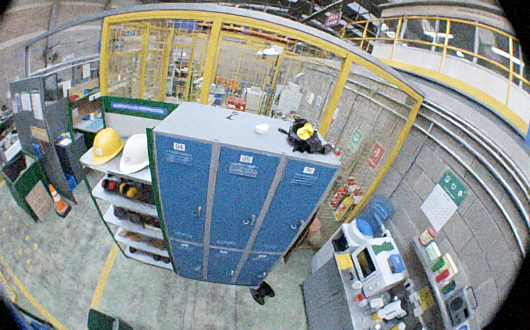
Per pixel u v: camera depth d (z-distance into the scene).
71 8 2.940
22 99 0.820
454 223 0.685
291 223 1.049
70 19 3.310
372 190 1.712
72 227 1.498
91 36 5.401
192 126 0.810
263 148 0.785
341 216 2.128
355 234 1.516
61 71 4.334
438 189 0.927
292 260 2.172
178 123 0.805
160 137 0.723
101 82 1.030
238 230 1.074
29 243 0.816
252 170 0.822
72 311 0.650
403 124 1.435
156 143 0.738
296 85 4.825
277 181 0.866
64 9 2.556
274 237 1.128
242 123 0.969
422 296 0.683
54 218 1.406
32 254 0.752
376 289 0.917
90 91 2.263
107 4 5.076
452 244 0.638
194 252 1.248
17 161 1.059
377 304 0.906
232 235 1.105
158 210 1.053
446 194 0.833
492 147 0.414
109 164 0.921
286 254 1.357
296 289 1.803
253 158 0.791
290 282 1.881
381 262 1.029
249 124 0.979
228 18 0.906
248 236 1.113
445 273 0.504
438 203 0.897
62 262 1.041
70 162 1.859
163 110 1.102
